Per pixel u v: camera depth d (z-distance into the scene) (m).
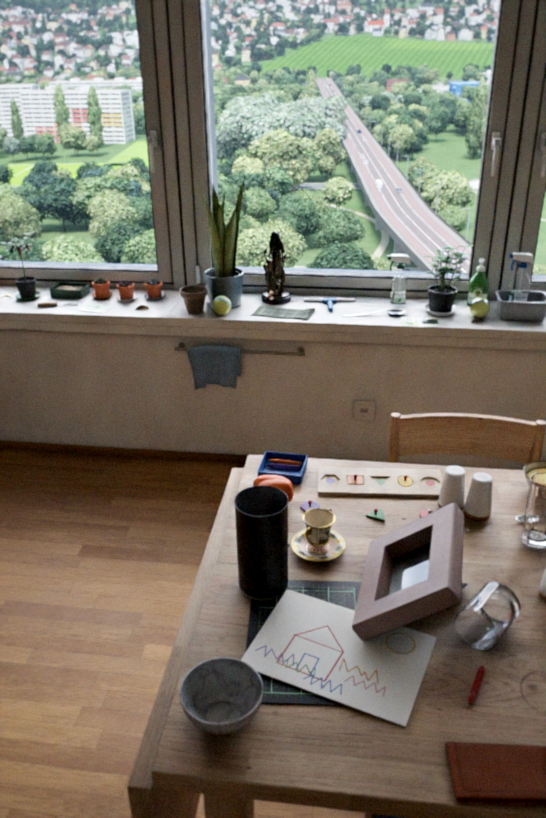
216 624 1.341
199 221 3.094
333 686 1.202
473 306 2.871
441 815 1.031
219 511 1.730
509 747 1.089
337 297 3.141
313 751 1.100
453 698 1.184
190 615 1.423
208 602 1.393
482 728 1.131
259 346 2.979
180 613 2.416
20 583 2.557
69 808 1.806
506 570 1.462
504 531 1.575
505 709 1.163
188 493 3.043
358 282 3.126
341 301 3.094
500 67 2.669
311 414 3.094
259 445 3.201
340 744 1.110
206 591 1.421
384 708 1.164
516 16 2.585
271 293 3.037
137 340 3.041
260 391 3.075
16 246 3.052
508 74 2.676
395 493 1.694
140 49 2.806
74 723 2.033
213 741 1.118
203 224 3.098
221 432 3.196
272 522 1.310
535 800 1.016
